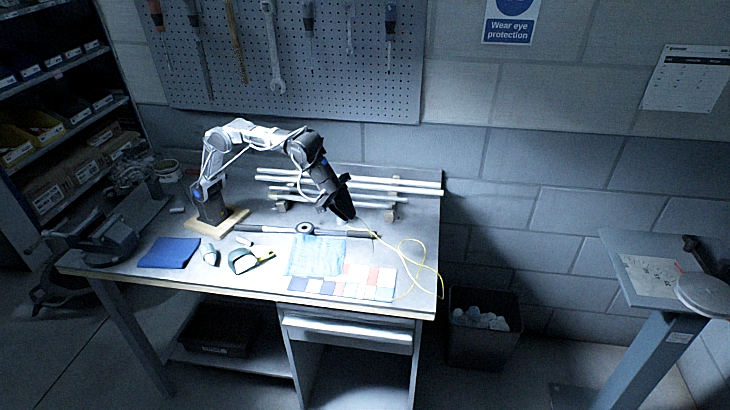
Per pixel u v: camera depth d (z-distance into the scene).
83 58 2.764
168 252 1.252
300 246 1.272
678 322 1.180
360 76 1.344
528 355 1.946
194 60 1.401
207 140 1.083
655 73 1.211
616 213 1.532
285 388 1.820
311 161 0.979
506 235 1.677
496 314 1.921
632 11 1.130
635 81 1.240
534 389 1.812
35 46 2.604
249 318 1.825
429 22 1.228
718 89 1.211
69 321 2.108
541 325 1.984
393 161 1.543
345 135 1.507
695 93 1.227
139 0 1.305
